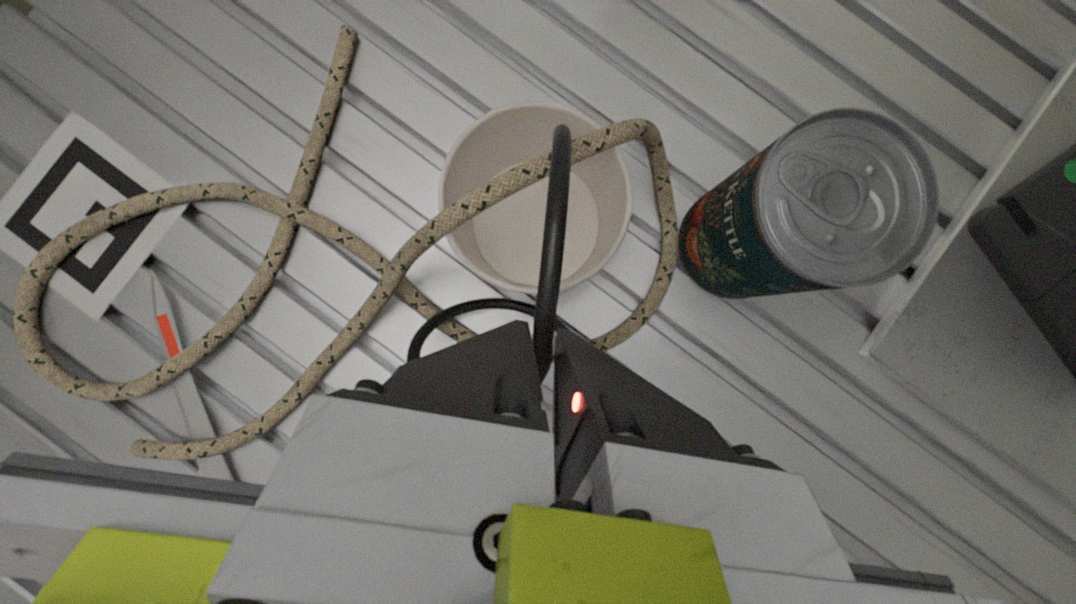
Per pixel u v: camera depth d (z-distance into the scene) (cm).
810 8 27.3
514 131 22.8
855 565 9.6
